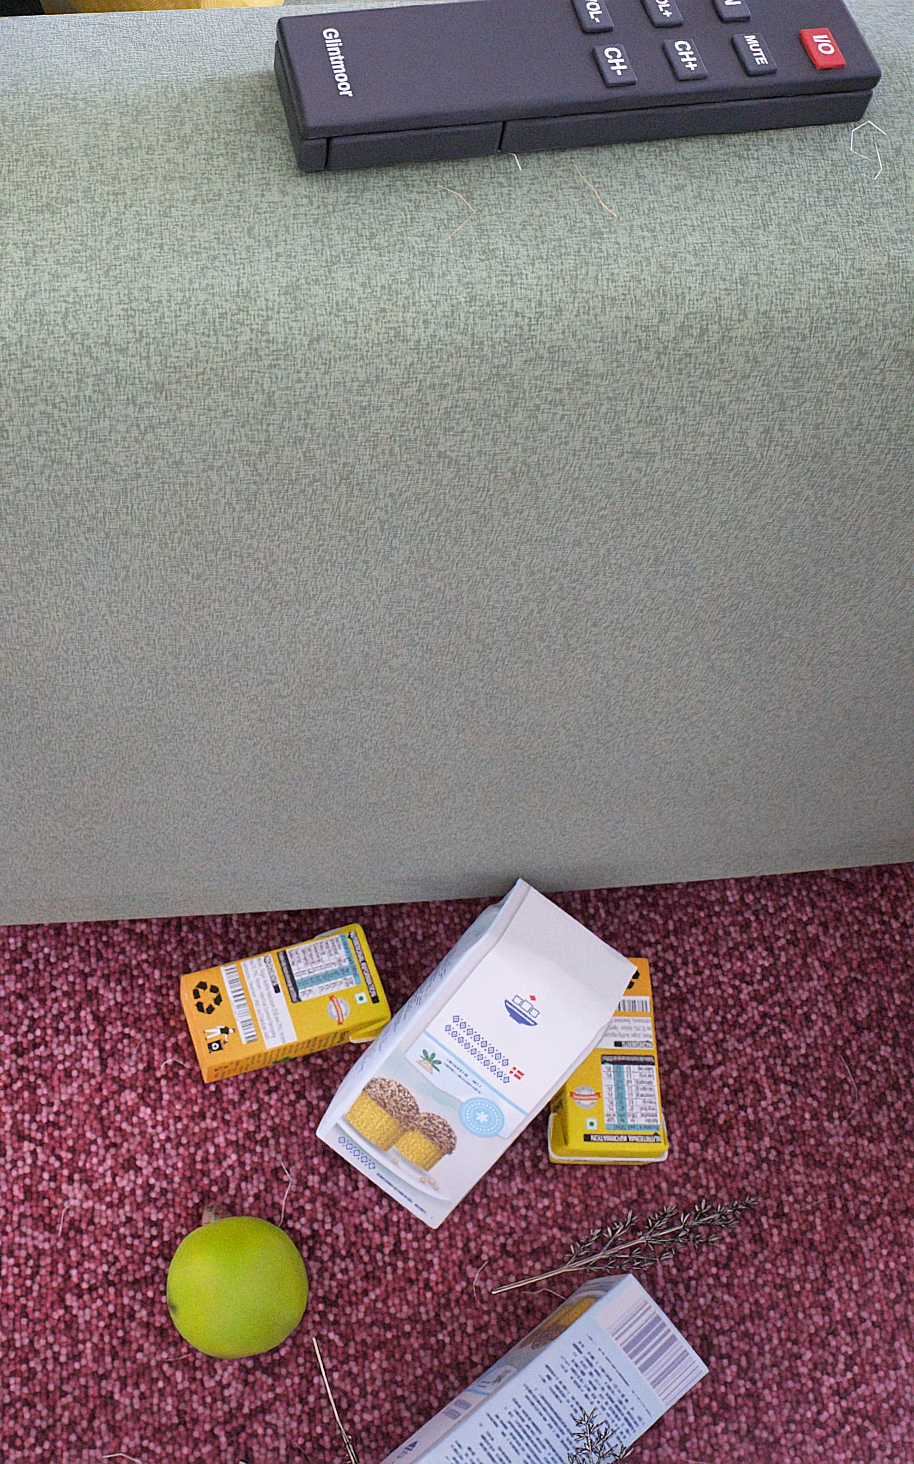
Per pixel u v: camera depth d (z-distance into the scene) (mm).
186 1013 900
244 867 771
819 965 923
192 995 877
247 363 463
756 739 680
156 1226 848
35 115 480
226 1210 843
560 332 464
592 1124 835
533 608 567
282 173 469
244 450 482
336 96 454
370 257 461
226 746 650
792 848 813
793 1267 829
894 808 766
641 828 761
